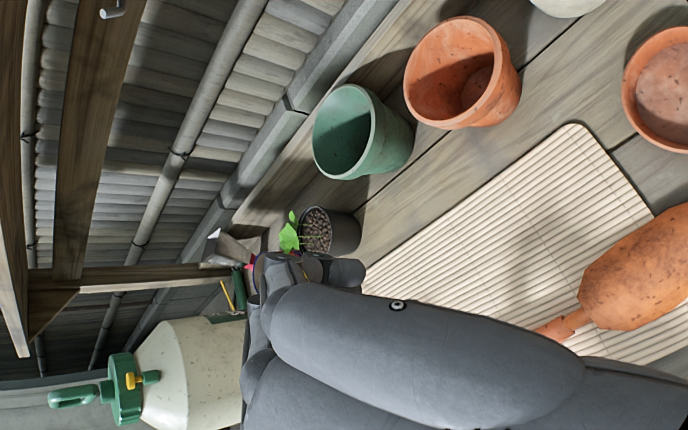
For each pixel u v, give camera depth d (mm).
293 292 81
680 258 246
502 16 400
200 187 944
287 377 77
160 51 580
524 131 380
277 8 578
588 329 318
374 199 548
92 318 1527
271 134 803
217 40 594
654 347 272
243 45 610
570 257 335
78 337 1694
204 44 596
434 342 60
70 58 311
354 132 536
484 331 59
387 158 462
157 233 1076
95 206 865
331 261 138
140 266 789
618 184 305
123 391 438
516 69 388
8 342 1457
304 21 618
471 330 60
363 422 62
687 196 264
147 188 880
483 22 321
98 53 318
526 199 372
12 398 1188
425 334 61
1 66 208
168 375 462
